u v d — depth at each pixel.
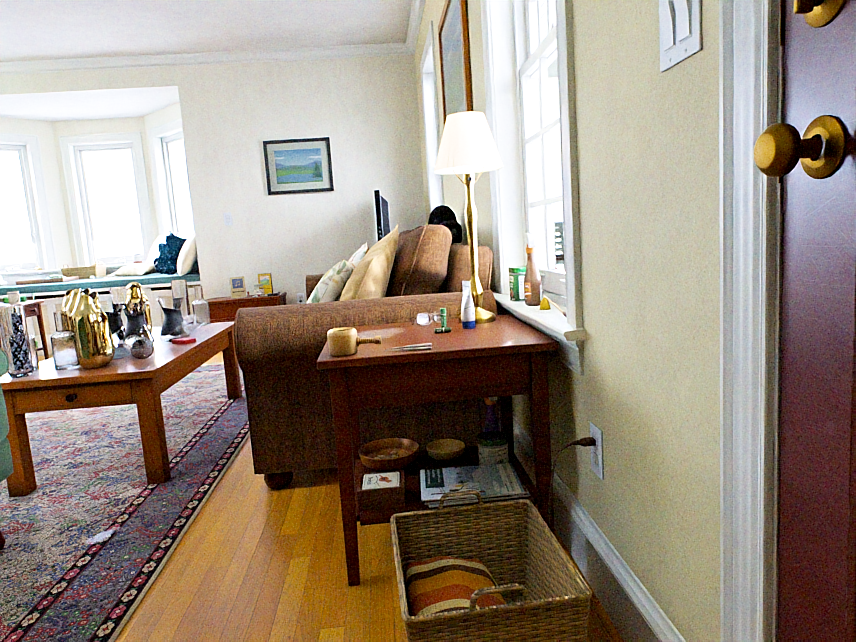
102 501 2.203
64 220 6.537
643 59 1.000
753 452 0.761
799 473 0.697
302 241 5.647
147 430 2.306
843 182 0.598
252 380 2.116
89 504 2.184
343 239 5.672
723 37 0.743
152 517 2.041
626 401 1.186
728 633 0.845
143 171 6.528
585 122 1.291
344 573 1.623
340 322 2.058
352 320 2.061
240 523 1.962
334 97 5.500
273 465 2.170
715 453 0.871
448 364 1.515
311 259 5.675
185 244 5.764
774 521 0.748
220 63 5.385
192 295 5.841
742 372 0.767
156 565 1.724
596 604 1.396
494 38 2.159
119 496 2.239
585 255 1.356
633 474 1.179
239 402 3.491
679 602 1.024
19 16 4.259
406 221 5.694
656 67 0.958
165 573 1.686
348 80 5.490
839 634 0.652
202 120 5.442
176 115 6.035
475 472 1.760
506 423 2.020
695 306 0.895
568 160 1.367
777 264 0.704
